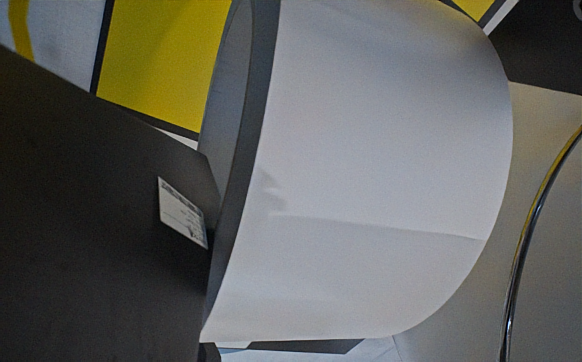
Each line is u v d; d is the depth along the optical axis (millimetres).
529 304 109
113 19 198
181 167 55
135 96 231
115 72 218
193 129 256
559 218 114
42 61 208
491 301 120
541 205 104
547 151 132
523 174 132
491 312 119
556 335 100
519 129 147
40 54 205
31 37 198
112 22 198
